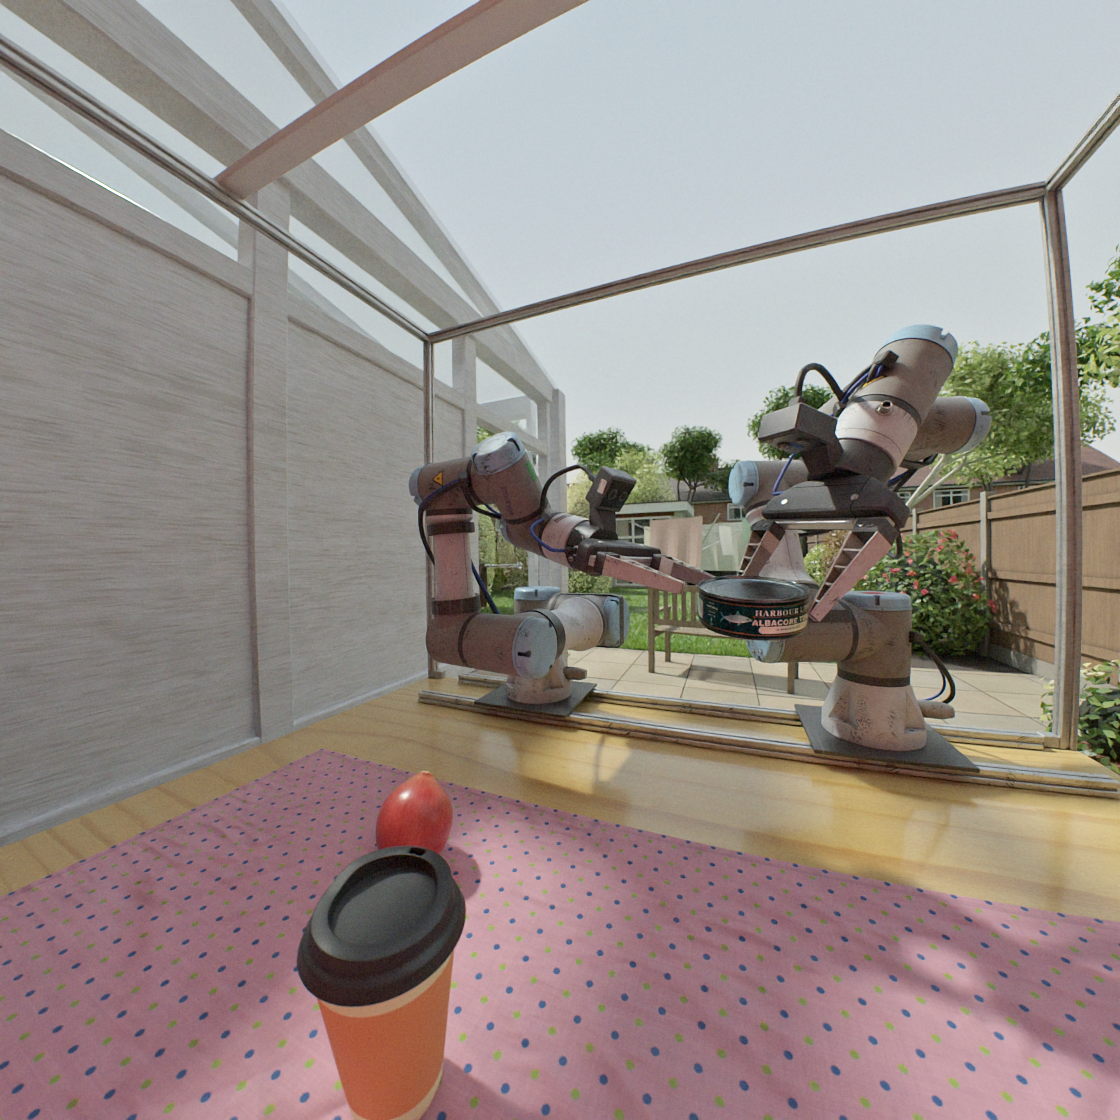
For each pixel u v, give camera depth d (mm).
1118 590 2750
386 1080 175
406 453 1427
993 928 282
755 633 299
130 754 731
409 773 538
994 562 4212
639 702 773
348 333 1185
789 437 325
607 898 333
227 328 894
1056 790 443
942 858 359
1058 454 549
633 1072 211
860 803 450
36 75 372
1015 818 405
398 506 1391
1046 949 261
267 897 331
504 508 494
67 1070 198
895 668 534
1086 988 231
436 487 517
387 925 193
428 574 979
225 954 277
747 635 302
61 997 237
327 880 352
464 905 214
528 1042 227
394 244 1321
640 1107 195
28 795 605
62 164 624
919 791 467
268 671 964
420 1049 183
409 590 1437
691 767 545
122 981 252
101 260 690
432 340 965
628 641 5527
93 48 658
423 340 965
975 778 474
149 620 766
